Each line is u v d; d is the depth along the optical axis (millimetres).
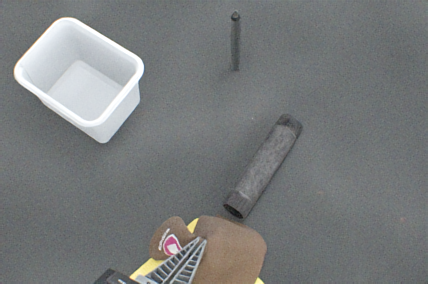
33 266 899
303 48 1056
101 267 897
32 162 975
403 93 1012
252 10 1094
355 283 876
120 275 558
